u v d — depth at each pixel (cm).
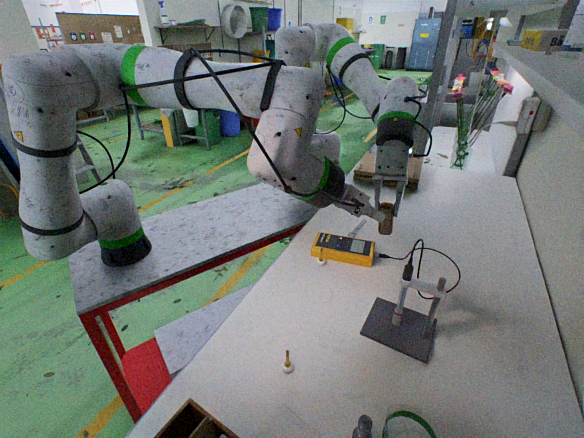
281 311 71.7
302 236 97.8
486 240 94.0
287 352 56.8
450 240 94.4
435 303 58.7
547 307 71.2
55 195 67.5
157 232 114.8
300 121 54.0
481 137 231.3
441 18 1081.4
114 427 129.2
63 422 131.2
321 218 106.9
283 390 55.9
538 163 109.1
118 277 93.8
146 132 519.7
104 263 99.0
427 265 84.6
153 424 51.4
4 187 249.6
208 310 150.1
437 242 93.6
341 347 63.2
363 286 78.2
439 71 131.2
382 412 52.3
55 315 181.8
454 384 56.2
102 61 61.2
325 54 111.0
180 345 133.5
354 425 50.7
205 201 135.2
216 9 462.3
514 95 174.4
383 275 81.5
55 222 71.0
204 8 441.6
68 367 153.0
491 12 140.2
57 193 67.5
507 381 56.5
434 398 54.2
